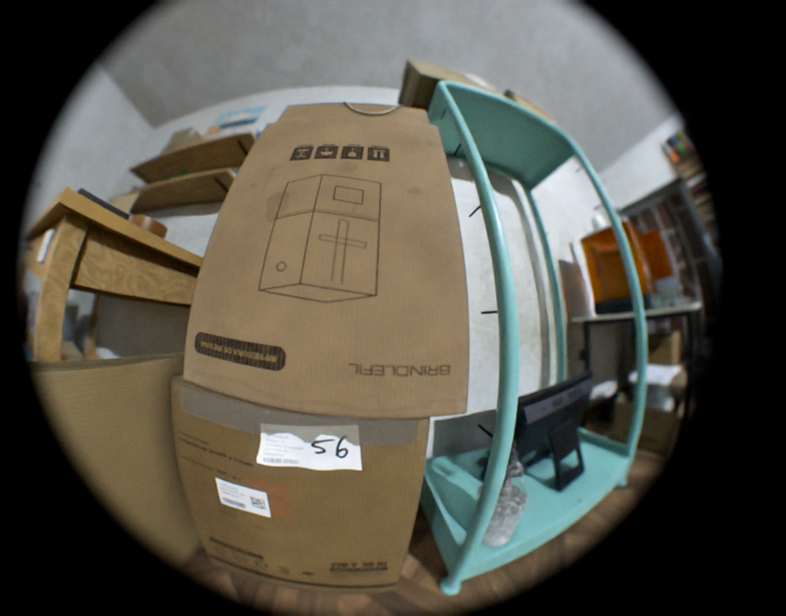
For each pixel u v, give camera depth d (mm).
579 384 370
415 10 525
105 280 158
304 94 1112
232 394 196
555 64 531
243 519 128
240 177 294
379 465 186
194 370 198
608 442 232
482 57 765
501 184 923
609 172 1019
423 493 350
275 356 214
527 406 337
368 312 235
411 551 189
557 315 640
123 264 197
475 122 641
